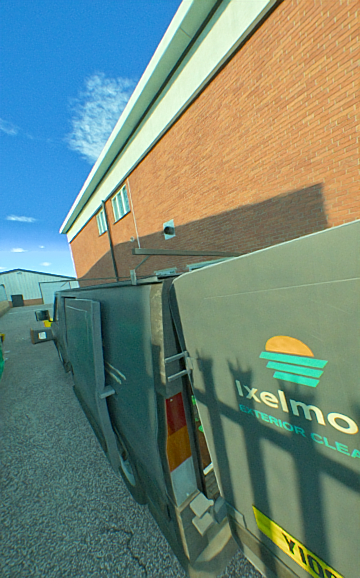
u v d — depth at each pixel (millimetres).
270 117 2832
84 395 1502
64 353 2979
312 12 2295
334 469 451
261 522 661
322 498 491
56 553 1118
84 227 10762
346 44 2138
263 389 547
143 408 876
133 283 852
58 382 3241
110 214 7775
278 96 2706
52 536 1197
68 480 1544
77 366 1556
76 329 1498
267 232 3158
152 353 779
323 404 439
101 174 7324
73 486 1493
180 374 746
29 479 1581
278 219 2994
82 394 1590
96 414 1239
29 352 5077
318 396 444
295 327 449
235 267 537
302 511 541
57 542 1167
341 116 2266
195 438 901
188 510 768
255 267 494
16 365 4208
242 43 2911
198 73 3548
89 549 1123
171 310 796
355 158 2240
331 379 417
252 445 625
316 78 2375
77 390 1823
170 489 771
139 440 941
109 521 1249
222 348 628
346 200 2364
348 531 461
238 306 551
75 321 1514
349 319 373
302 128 2566
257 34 2765
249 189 3257
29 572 1051
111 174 6965
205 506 757
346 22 2107
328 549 507
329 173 2438
